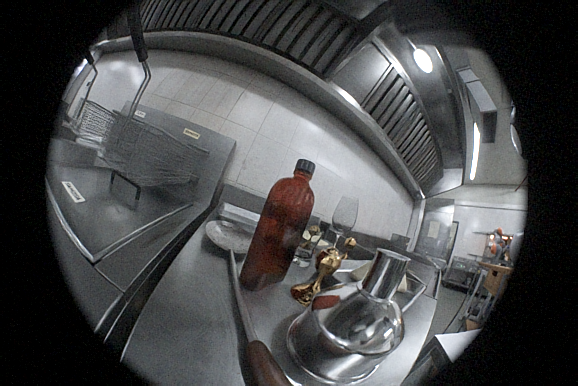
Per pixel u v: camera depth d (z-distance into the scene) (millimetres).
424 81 471
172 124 423
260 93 687
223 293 121
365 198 1023
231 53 524
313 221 780
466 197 1613
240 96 645
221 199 594
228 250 219
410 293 182
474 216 1166
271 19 360
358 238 834
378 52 448
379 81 590
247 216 601
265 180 714
